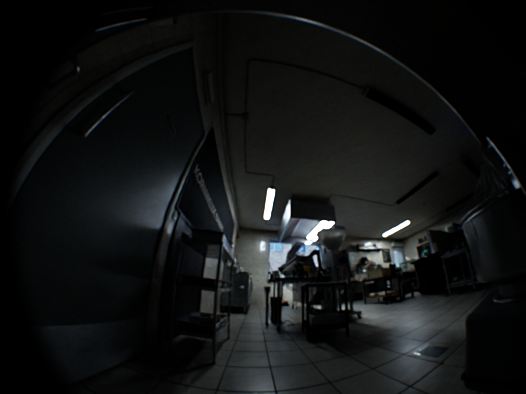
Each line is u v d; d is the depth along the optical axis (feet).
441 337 2.344
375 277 11.954
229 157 8.503
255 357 2.981
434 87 0.527
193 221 4.805
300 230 15.343
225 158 8.028
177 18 1.072
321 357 3.004
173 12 0.210
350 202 13.328
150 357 1.721
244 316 8.512
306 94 5.328
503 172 1.045
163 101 2.071
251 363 2.634
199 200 5.173
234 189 11.458
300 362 2.789
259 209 14.405
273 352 3.382
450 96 0.531
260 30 2.906
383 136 6.965
